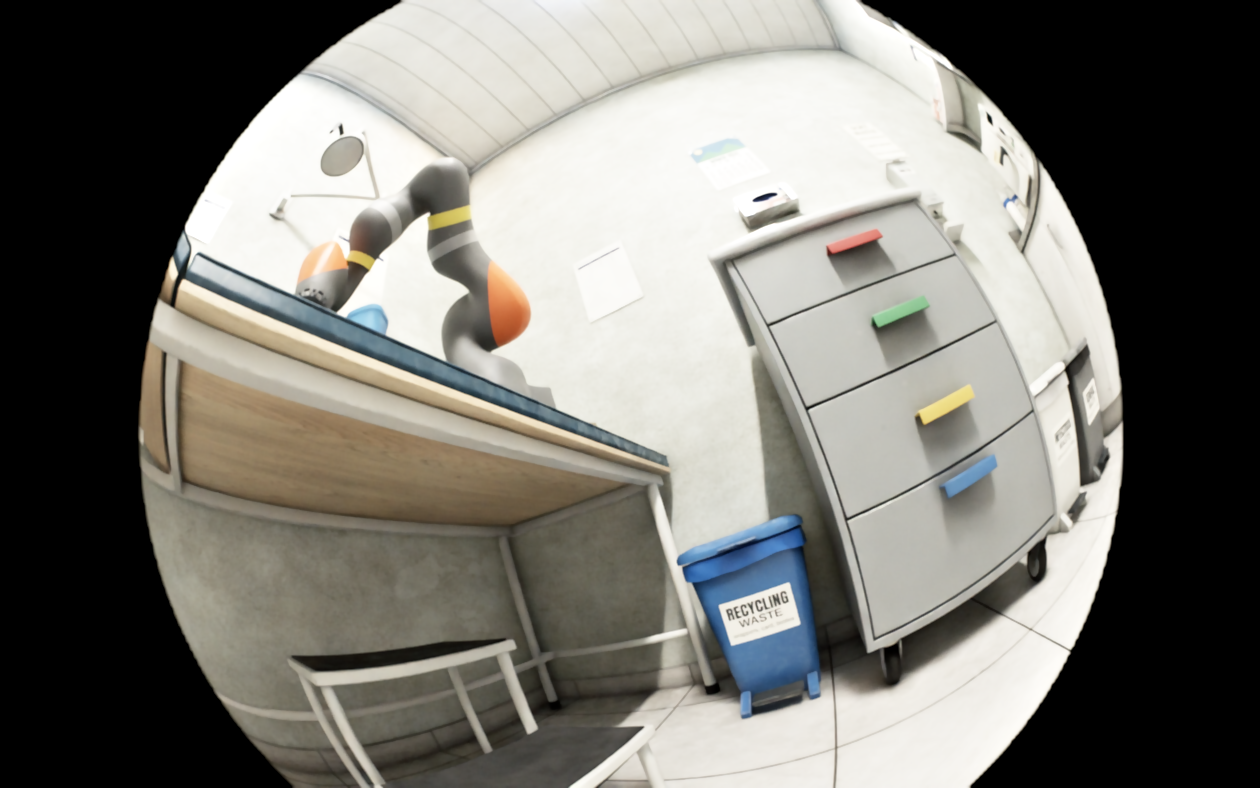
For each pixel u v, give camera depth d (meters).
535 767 0.346
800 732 0.504
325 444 0.442
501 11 0.843
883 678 0.550
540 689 1.142
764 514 1.085
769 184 1.257
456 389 0.472
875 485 0.568
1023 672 0.176
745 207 1.192
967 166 0.861
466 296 0.928
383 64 0.855
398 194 0.727
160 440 0.162
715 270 0.775
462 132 1.751
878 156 1.076
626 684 1.121
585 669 1.192
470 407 0.495
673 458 1.220
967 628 0.498
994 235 0.824
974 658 0.366
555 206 1.653
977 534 0.462
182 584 0.181
